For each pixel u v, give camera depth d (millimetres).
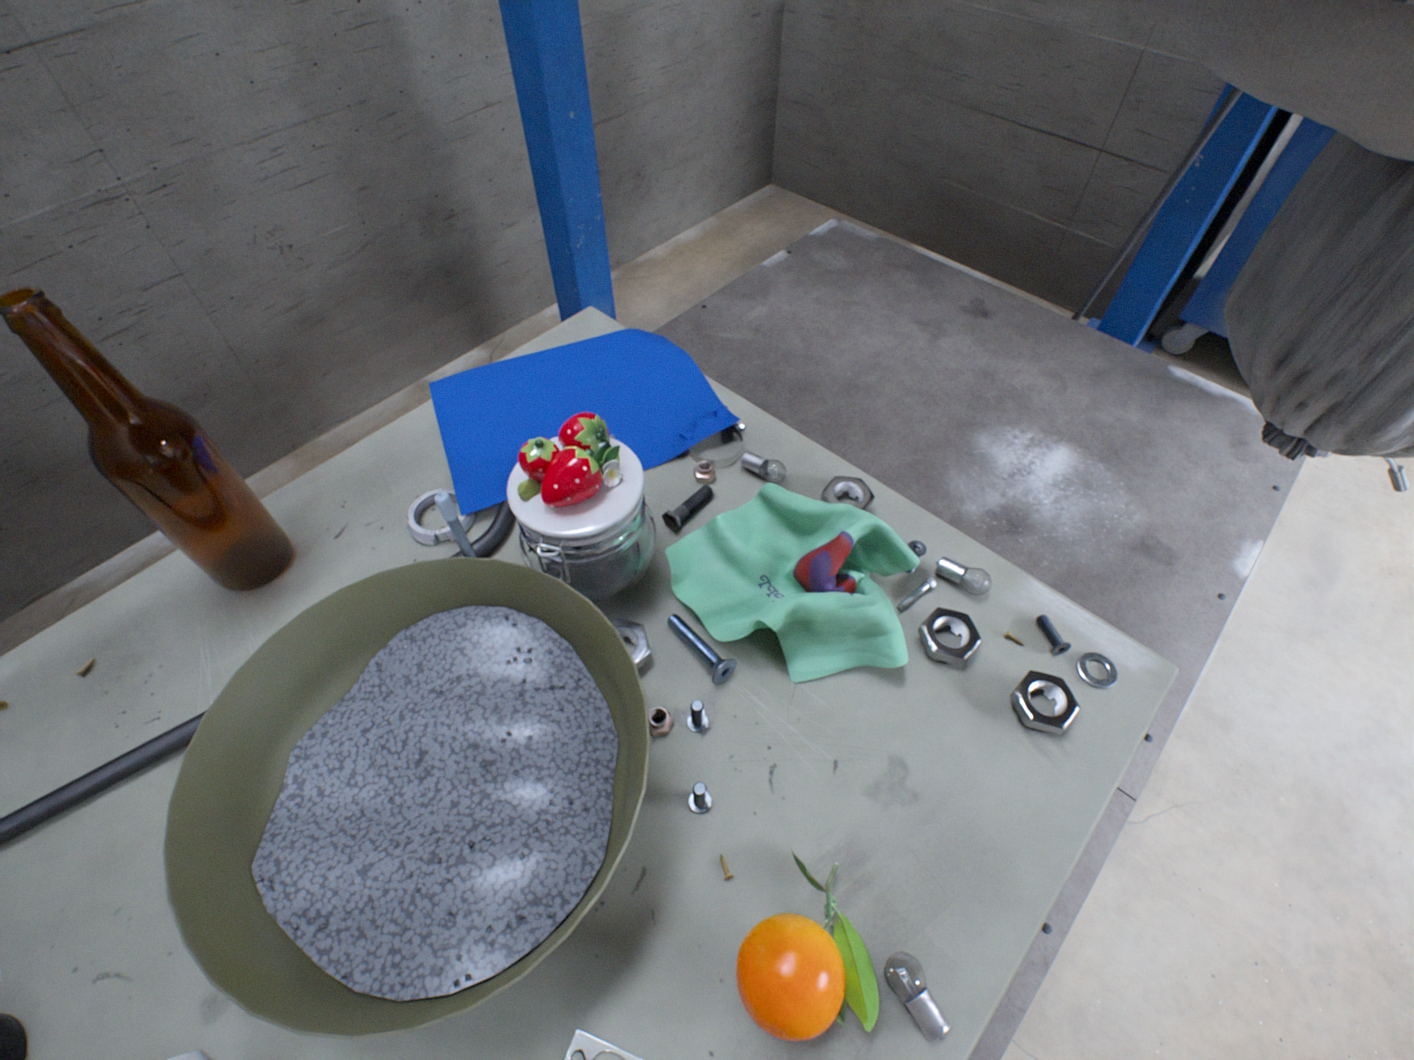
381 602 470
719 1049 379
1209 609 1218
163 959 404
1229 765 1123
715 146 2062
